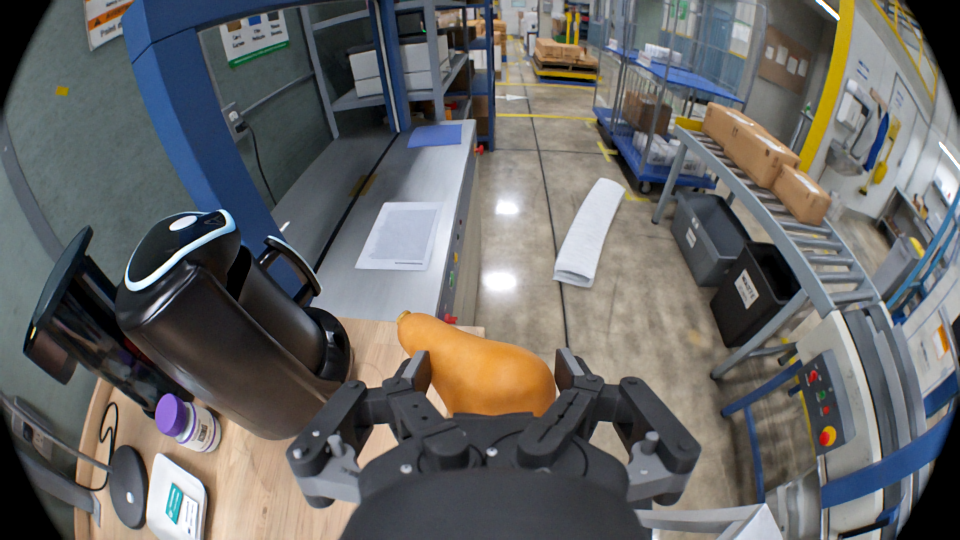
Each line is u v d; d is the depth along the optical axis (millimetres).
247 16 303
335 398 110
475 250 1298
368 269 623
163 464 198
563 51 3868
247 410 198
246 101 713
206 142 274
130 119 311
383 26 807
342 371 304
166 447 226
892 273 741
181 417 205
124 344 187
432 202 771
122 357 181
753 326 990
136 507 121
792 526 425
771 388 697
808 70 1912
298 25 850
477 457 81
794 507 483
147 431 232
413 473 73
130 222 371
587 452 78
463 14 1653
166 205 483
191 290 134
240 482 226
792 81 2178
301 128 1051
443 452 73
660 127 2389
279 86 858
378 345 369
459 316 849
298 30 861
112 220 315
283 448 268
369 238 689
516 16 9946
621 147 2211
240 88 670
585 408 95
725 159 1138
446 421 92
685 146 1394
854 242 1610
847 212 1889
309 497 70
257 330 190
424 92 1129
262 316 215
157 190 446
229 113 617
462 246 892
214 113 275
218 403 179
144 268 121
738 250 1406
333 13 1057
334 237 708
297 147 1046
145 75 157
